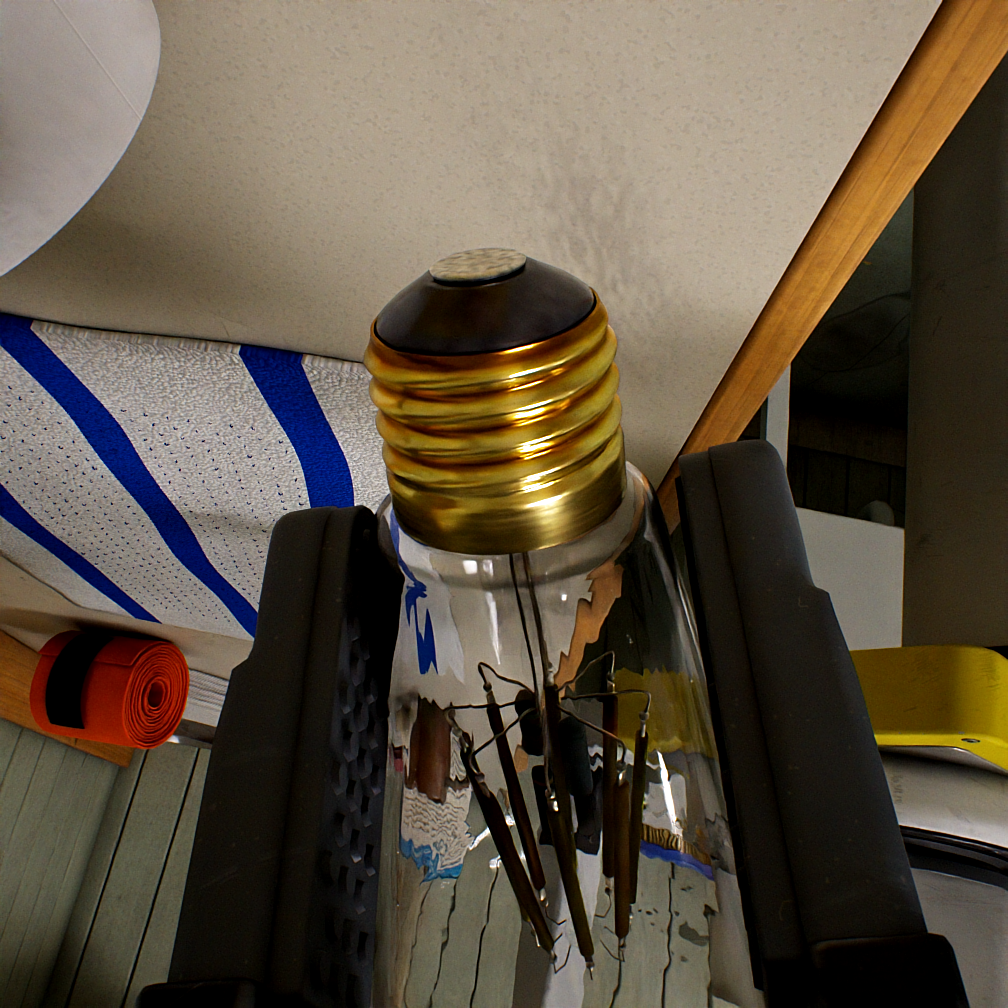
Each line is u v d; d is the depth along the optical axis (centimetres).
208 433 48.6
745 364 34.8
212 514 60.4
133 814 170.0
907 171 25.2
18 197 18.5
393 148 28.0
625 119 25.4
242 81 26.6
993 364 52.6
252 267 35.0
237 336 39.8
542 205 29.1
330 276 34.6
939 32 21.4
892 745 32.9
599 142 26.3
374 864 9.7
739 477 9.9
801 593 9.0
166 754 174.0
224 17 24.7
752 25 22.1
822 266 29.2
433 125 26.8
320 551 10.7
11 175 18.1
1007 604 47.0
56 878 153.8
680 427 40.1
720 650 8.9
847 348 186.9
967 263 56.3
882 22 21.5
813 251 28.7
